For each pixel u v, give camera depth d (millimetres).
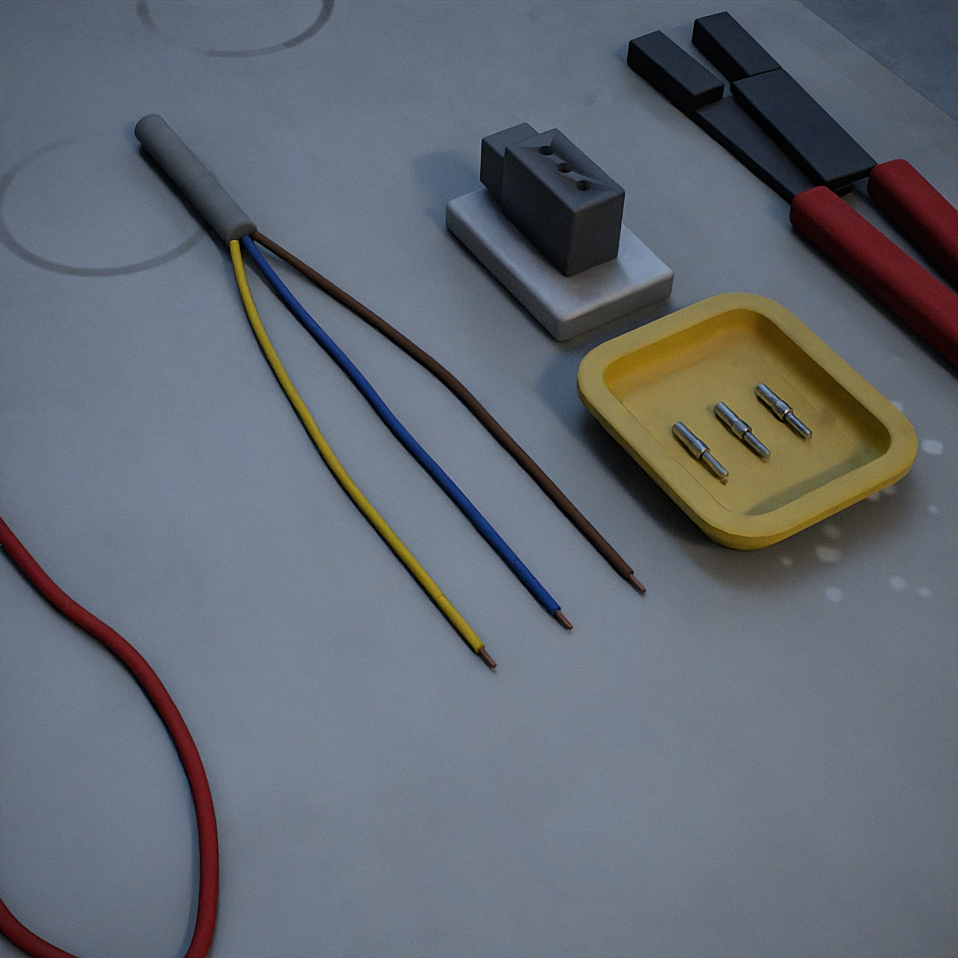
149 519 475
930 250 553
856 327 536
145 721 433
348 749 431
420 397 509
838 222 549
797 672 452
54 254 541
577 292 526
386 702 440
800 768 433
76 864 407
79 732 431
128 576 462
